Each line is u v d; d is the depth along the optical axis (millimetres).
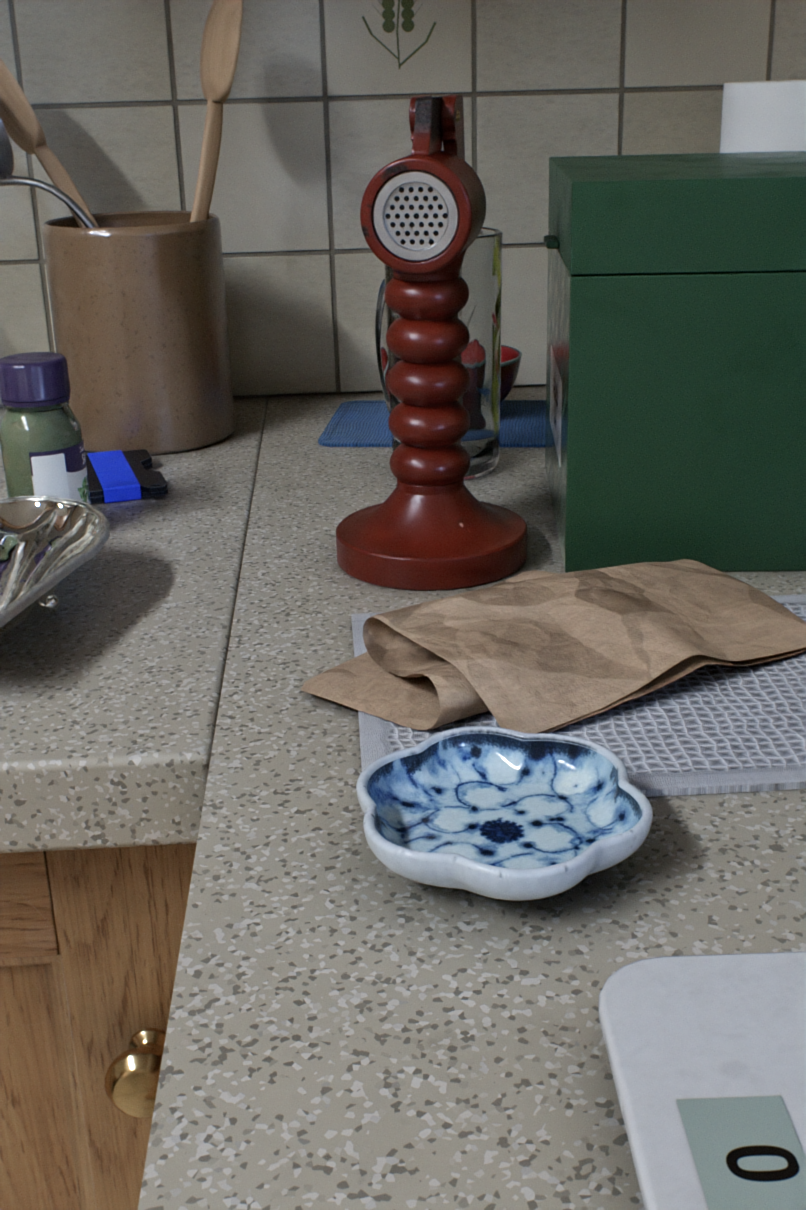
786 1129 298
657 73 1009
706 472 663
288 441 948
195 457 914
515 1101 334
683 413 652
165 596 669
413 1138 324
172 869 572
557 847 426
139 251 869
